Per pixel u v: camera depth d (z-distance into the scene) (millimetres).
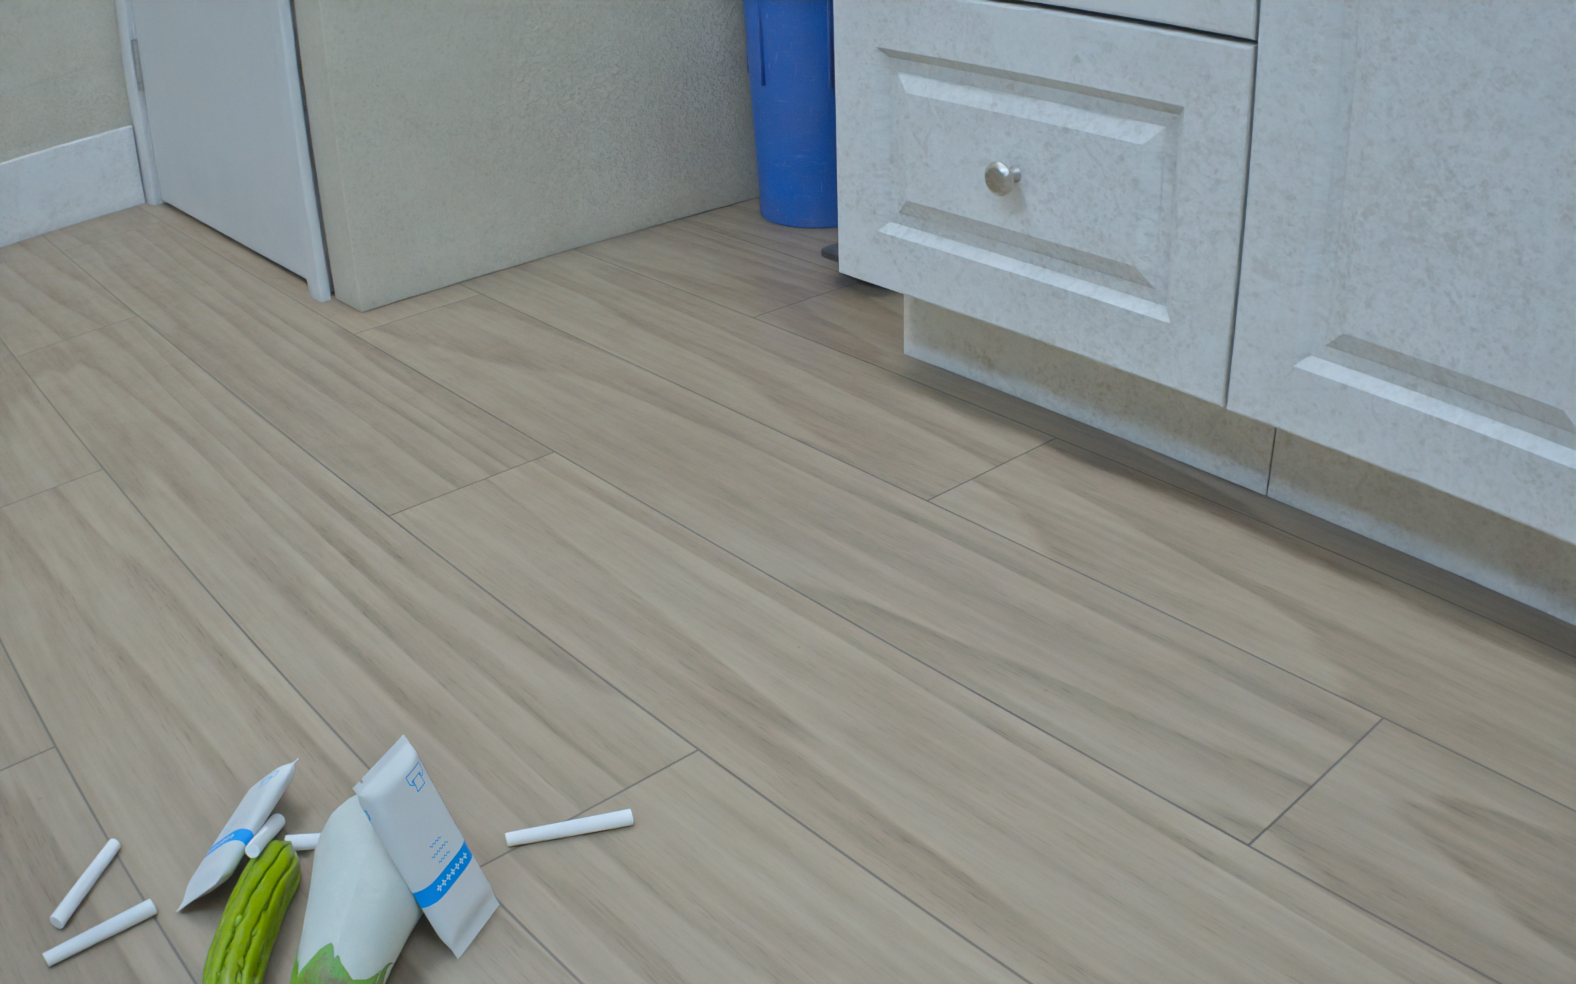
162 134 2123
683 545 1177
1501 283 890
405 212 1692
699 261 1821
